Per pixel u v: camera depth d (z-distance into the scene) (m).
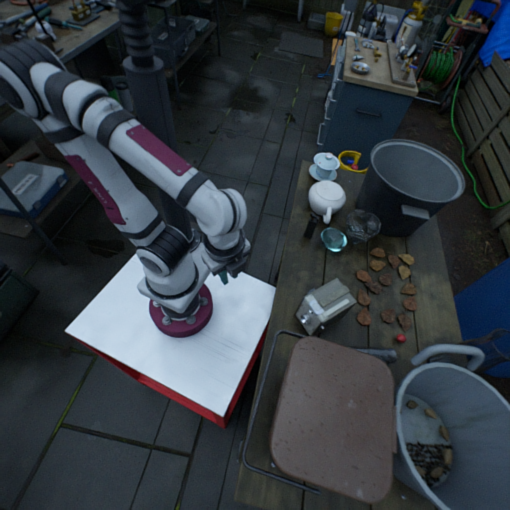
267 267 1.783
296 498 0.540
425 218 0.792
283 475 0.558
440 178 0.931
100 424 1.224
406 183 1.031
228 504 1.129
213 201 0.349
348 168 1.632
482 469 0.537
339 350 0.506
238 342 0.756
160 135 0.433
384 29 2.366
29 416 1.210
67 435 1.189
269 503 0.531
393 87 1.498
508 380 1.561
